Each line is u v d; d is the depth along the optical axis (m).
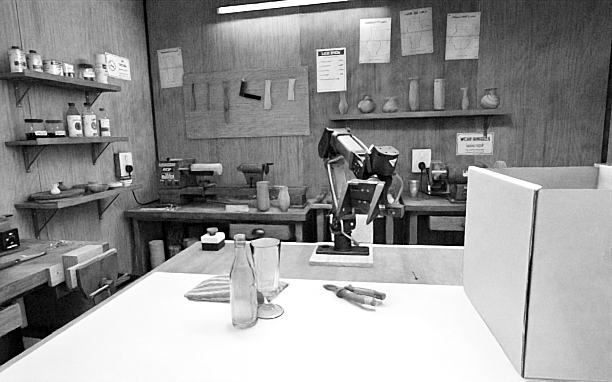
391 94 2.502
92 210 2.249
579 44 2.237
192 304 0.925
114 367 0.672
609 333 0.574
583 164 2.336
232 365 0.671
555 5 2.230
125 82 2.553
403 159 2.554
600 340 0.578
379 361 0.670
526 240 0.583
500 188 0.693
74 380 0.637
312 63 2.573
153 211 2.416
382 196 0.904
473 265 0.855
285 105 2.641
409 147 2.534
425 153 2.475
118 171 2.454
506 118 2.384
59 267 1.302
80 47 2.151
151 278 1.104
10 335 1.692
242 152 2.777
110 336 0.780
